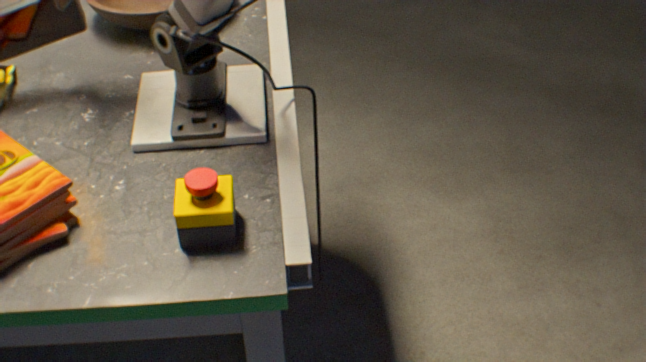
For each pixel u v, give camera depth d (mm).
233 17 1458
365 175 2234
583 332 1801
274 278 972
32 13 1183
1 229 962
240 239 1023
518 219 2091
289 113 1233
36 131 1205
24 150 1072
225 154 1154
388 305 1878
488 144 2332
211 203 992
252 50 1369
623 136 2356
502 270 1955
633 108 2465
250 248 1011
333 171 2249
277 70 1325
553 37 2794
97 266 988
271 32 1420
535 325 1821
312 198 2165
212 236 1003
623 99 2503
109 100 1264
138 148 1157
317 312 1865
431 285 1923
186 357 1767
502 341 1789
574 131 2376
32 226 999
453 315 1851
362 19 2895
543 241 2028
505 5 2972
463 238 2042
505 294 1896
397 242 2035
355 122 2421
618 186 2184
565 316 1839
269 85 1286
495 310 1859
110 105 1253
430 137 2361
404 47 2744
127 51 1377
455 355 1763
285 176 1120
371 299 1892
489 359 1752
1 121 1228
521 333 1805
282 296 956
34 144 1181
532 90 2542
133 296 951
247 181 1109
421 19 2891
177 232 995
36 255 1003
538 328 1814
